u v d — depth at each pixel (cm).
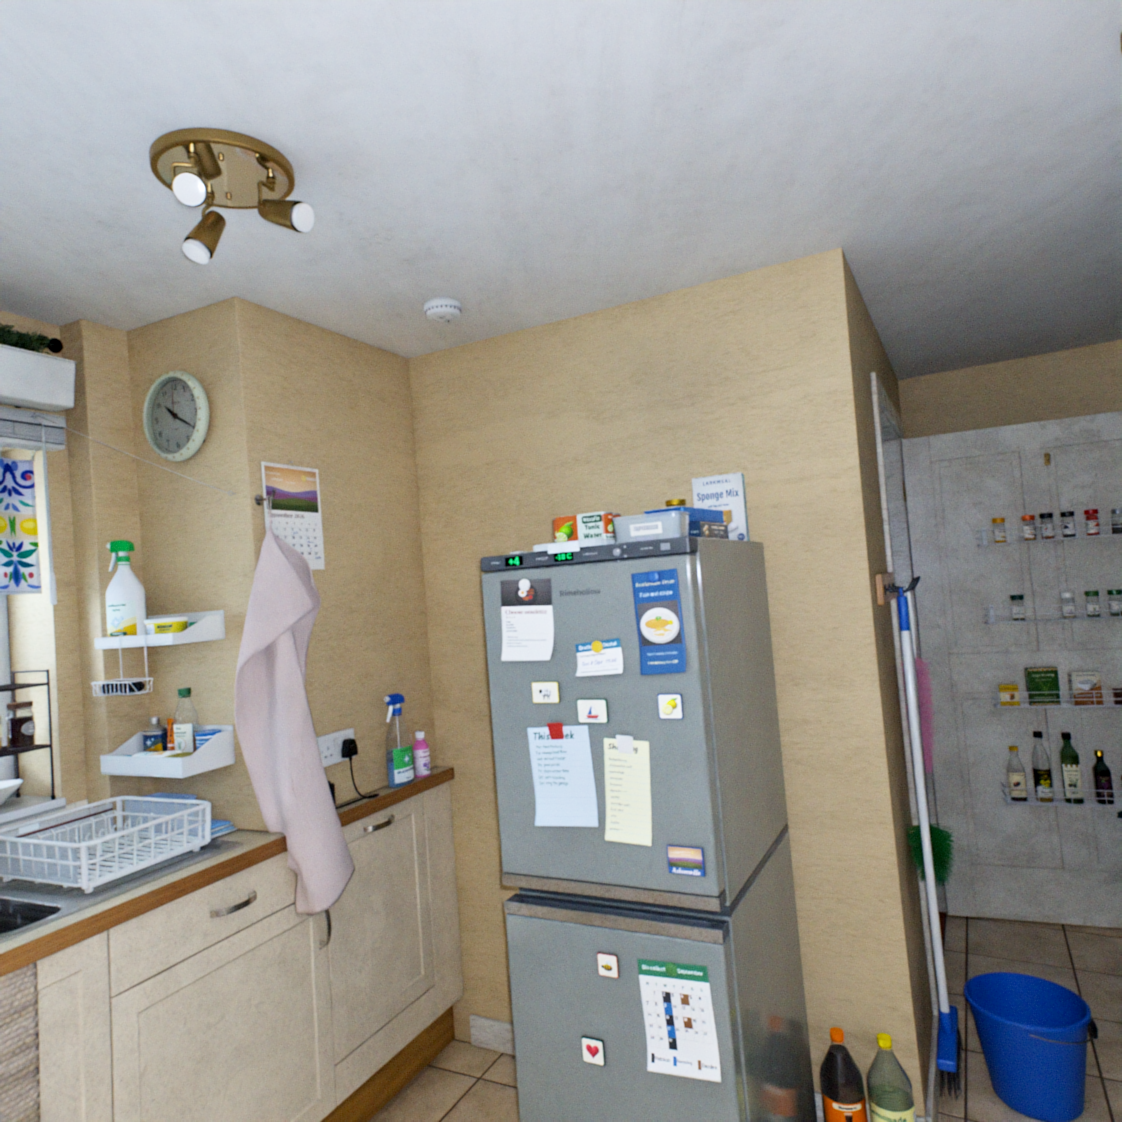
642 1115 164.4
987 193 190.8
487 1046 265.1
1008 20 131.2
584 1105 170.4
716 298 229.7
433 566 276.3
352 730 236.9
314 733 211.1
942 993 220.0
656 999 162.7
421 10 117.7
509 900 179.7
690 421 233.3
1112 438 320.2
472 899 269.4
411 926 250.6
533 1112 176.1
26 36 118.7
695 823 158.7
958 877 337.3
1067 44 138.9
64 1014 159.0
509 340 261.6
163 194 162.7
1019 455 331.6
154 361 230.7
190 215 171.7
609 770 167.2
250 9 115.5
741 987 164.4
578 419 250.2
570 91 138.6
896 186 183.0
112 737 222.1
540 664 174.8
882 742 209.9
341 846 212.3
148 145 146.1
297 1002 209.1
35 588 219.2
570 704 171.4
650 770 163.1
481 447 266.9
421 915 254.5
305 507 230.6
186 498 225.0
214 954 188.1
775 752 208.2
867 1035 212.4
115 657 224.6
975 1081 233.6
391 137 148.1
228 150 145.3
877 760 210.5
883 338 302.9
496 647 180.0
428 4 116.7
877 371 282.3
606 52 129.5
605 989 168.0
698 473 232.3
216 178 154.1
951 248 221.8
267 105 136.7
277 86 132.1
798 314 219.2
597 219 186.3
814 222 197.6
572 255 205.1
